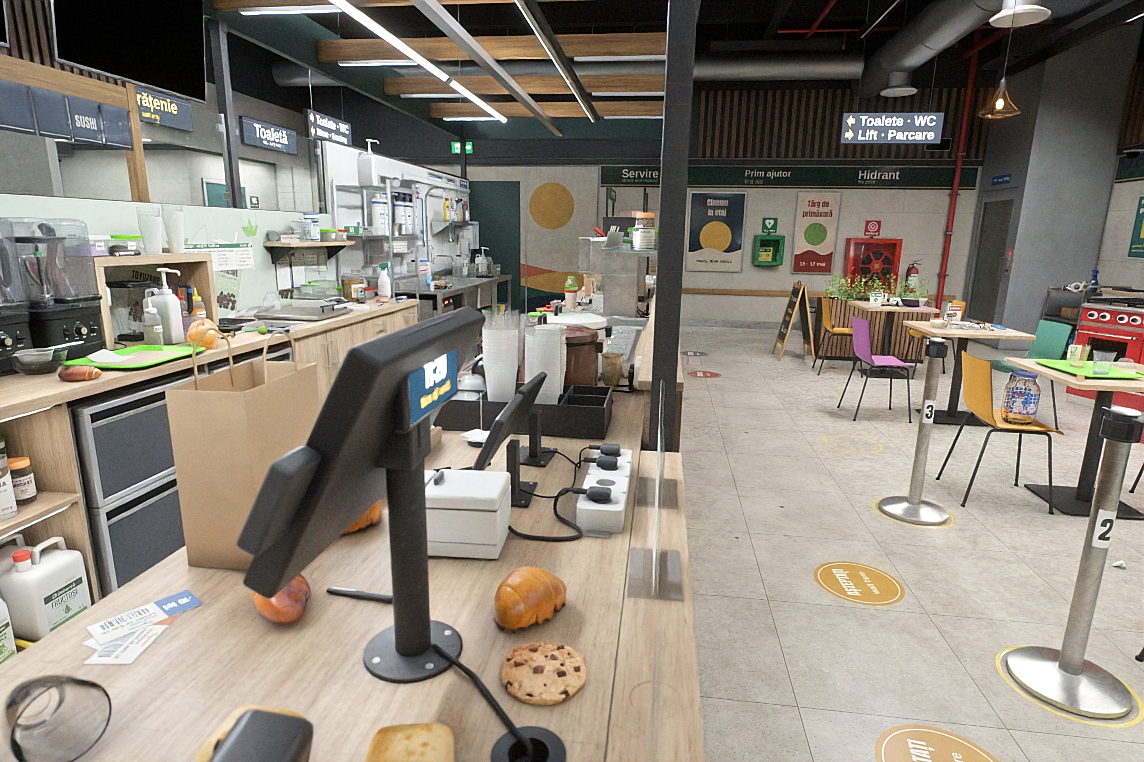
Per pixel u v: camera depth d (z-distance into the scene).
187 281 3.273
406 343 0.613
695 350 8.113
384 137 10.247
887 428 4.909
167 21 3.194
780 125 9.454
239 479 0.947
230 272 3.777
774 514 3.350
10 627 1.932
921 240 9.551
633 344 3.050
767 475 3.897
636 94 5.528
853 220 9.615
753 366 7.173
